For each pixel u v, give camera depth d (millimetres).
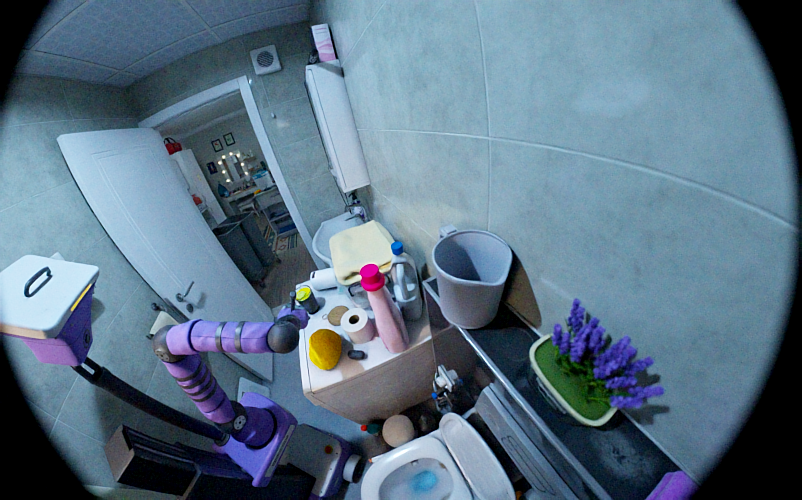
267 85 1154
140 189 756
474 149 307
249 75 1078
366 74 577
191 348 328
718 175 58
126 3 267
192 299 931
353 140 961
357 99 760
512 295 340
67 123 356
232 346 354
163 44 616
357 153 995
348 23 531
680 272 95
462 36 224
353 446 895
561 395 166
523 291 309
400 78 415
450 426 556
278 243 3287
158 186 910
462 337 342
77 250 390
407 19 298
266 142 1298
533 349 224
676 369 92
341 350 699
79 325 191
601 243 167
